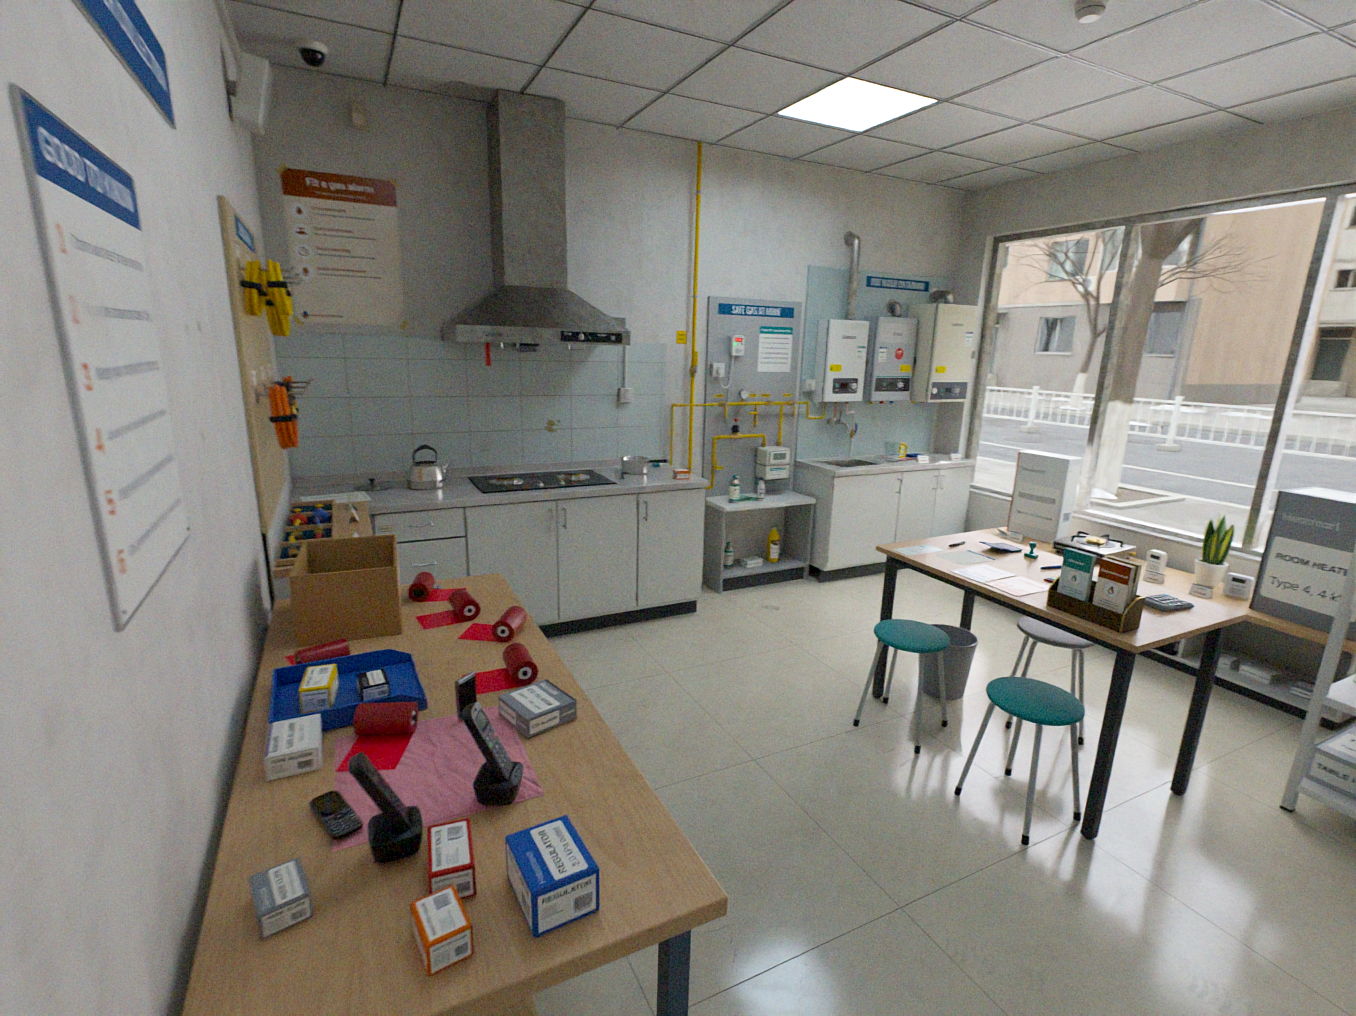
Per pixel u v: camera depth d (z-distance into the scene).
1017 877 2.105
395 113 3.268
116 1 1.011
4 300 0.588
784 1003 1.679
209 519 1.350
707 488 4.476
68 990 0.583
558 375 3.923
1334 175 3.174
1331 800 2.335
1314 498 3.019
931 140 3.799
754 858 2.153
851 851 2.195
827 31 2.532
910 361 4.918
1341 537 2.942
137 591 0.846
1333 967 1.822
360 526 2.625
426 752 1.334
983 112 3.321
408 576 3.238
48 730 0.593
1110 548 3.975
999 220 4.765
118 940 0.700
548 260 3.467
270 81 2.377
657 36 2.609
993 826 2.329
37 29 0.719
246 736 1.372
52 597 0.625
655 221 3.981
